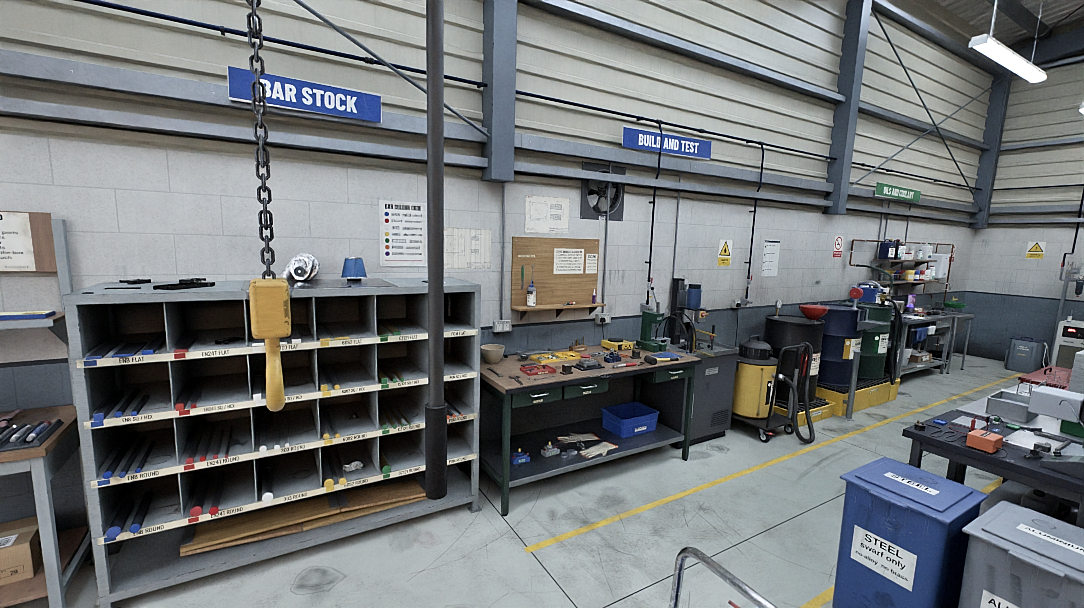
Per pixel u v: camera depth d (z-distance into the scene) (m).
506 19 3.194
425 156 3.113
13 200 2.244
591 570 2.620
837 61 5.507
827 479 3.733
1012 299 7.854
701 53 4.240
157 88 2.394
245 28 2.625
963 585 1.882
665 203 4.393
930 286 7.612
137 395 2.386
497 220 3.541
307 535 2.659
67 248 2.344
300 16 2.731
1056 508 2.653
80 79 2.249
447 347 3.437
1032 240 7.618
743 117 4.816
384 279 3.079
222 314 2.725
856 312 5.160
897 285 6.746
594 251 4.020
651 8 4.030
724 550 2.827
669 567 2.664
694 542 2.894
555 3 3.438
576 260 3.937
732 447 4.262
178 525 2.292
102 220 2.413
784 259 5.476
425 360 2.908
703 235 4.718
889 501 2.042
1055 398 2.200
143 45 2.420
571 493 3.404
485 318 3.605
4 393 2.320
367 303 2.824
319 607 2.304
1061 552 1.704
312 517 2.705
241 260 2.744
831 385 5.295
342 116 2.821
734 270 5.042
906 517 2.025
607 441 3.771
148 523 2.249
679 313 4.515
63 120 2.289
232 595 2.363
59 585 2.075
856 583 2.221
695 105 4.451
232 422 2.768
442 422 0.669
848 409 5.027
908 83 6.368
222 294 2.251
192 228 2.606
